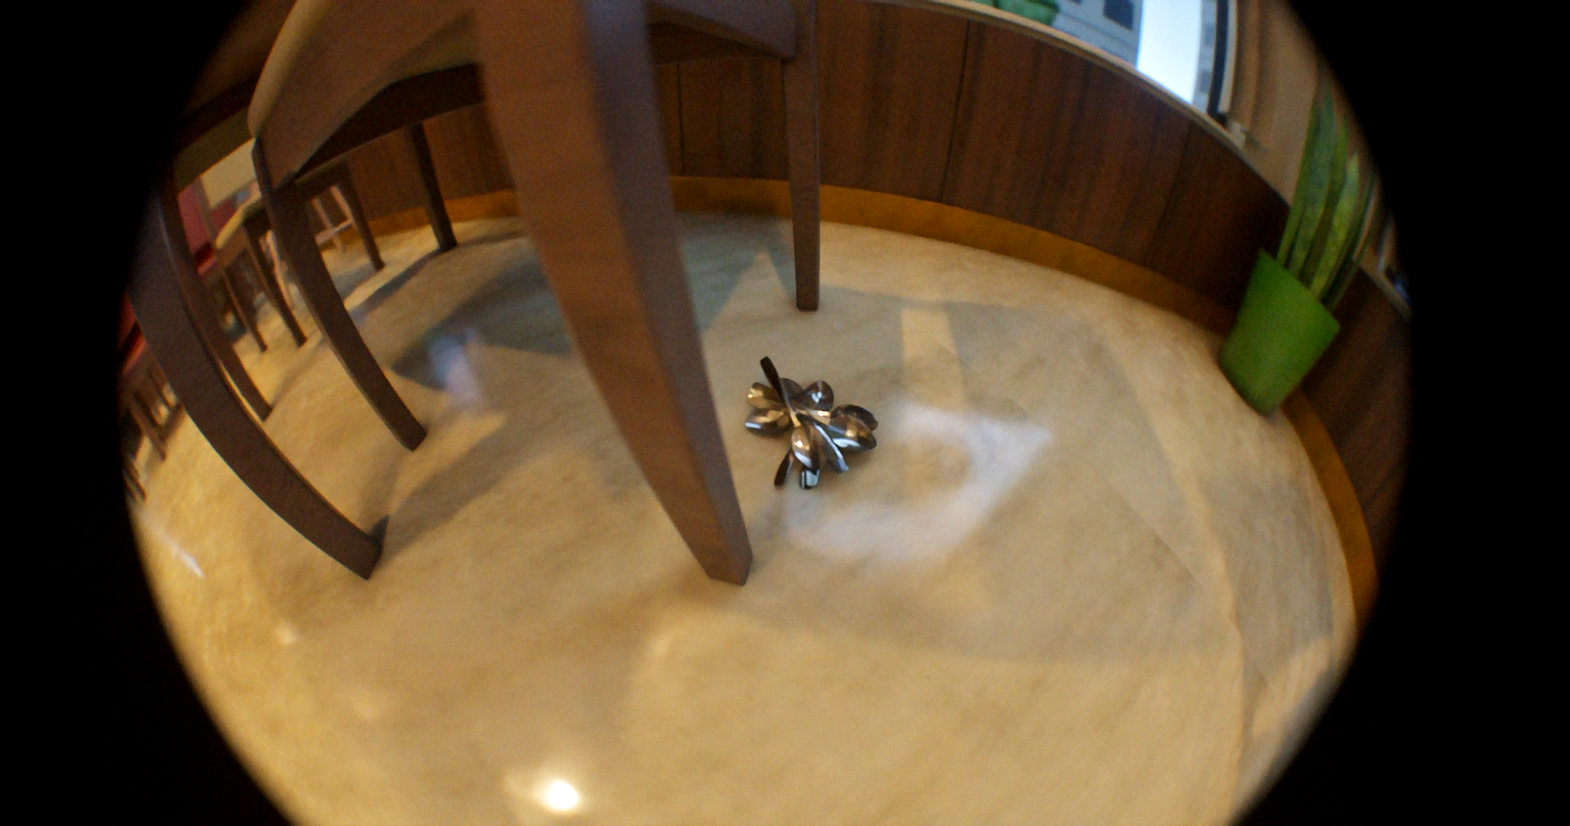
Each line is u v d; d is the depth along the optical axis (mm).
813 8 291
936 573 279
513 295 613
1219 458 330
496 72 60
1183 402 427
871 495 339
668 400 132
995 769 150
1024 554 283
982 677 209
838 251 731
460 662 195
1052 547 284
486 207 1018
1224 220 457
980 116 599
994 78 531
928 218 792
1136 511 297
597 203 84
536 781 140
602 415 405
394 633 192
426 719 146
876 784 158
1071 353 511
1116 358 509
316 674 117
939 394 437
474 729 156
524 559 276
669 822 135
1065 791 114
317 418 364
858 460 368
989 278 686
